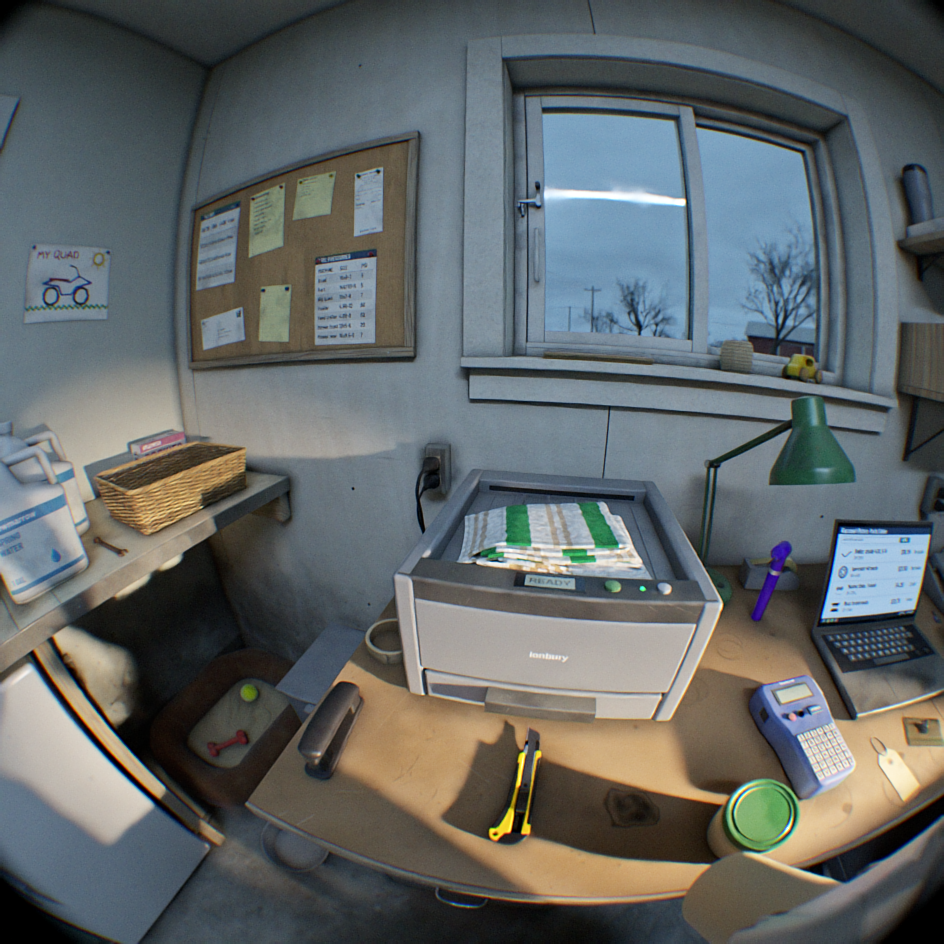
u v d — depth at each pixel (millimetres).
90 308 647
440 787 330
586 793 313
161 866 271
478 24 549
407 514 933
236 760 758
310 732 341
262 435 980
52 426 581
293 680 816
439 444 851
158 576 942
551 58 554
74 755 247
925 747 148
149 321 867
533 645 397
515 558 439
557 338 856
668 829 241
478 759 372
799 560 732
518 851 245
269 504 976
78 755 256
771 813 182
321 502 988
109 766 310
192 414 1036
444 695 453
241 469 851
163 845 318
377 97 661
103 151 493
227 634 1234
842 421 614
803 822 175
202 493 731
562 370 722
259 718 946
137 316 818
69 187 443
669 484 770
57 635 525
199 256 868
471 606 402
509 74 627
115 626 739
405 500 924
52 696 260
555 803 304
